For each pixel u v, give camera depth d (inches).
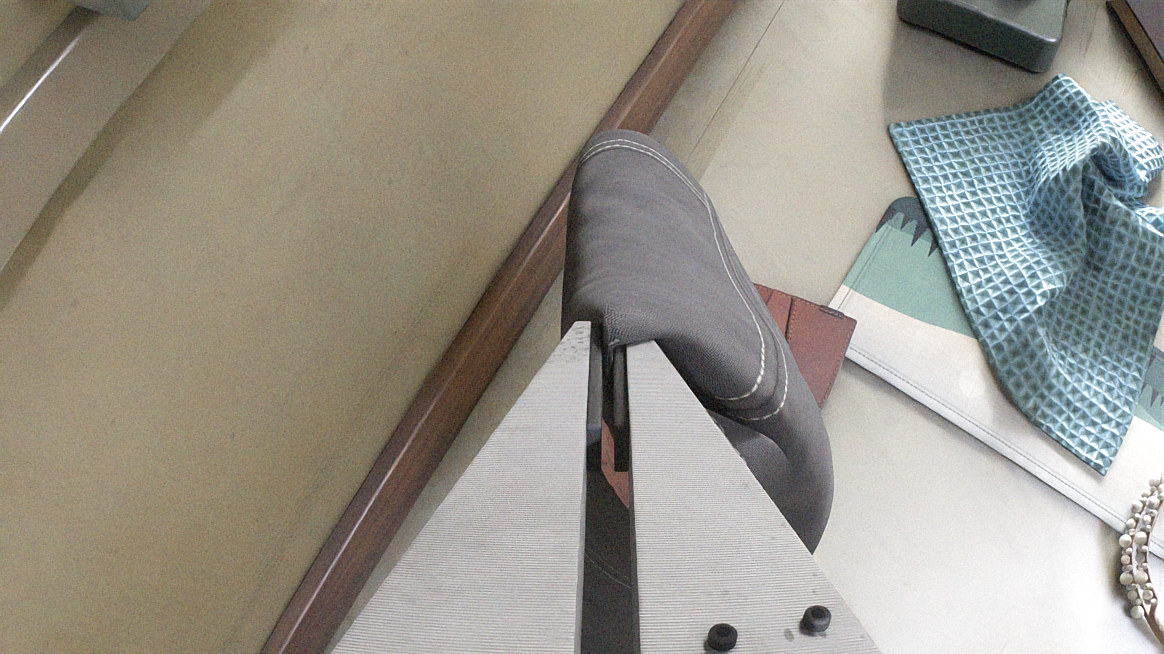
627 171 8.78
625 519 6.07
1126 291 15.59
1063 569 13.54
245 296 9.88
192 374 9.45
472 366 16.22
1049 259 15.60
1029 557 13.84
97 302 7.48
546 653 2.33
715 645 2.32
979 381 15.64
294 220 10.19
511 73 13.62
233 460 10.94
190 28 7.14
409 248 13.16
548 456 3.49
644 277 5.99
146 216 7.73
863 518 14.92
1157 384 14.71
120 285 7.73
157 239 8.02
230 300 9.63
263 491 11.97
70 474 7.84
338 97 9.90
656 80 18.63
